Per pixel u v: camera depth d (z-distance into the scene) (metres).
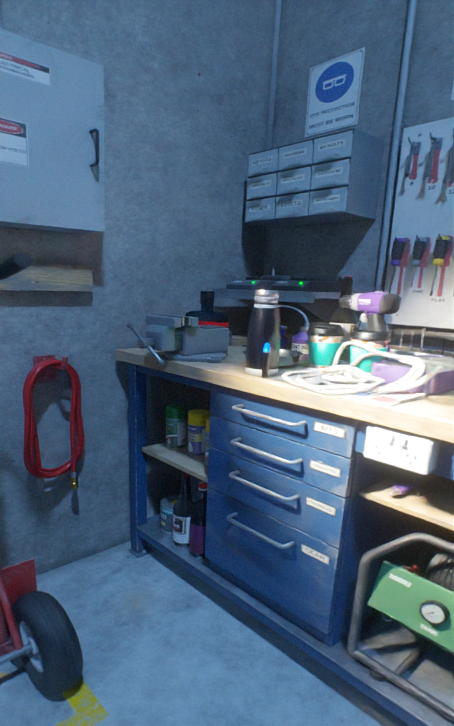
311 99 1.522
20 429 1.295
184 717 0.963
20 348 1.249
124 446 1.542
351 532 0.967
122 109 1.289
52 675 0.926
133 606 1.301
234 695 1.021
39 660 1.027
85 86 1.101
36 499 1.371
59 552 1.461
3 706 0.973
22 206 1.069
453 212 1.225
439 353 1.317
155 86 1.339
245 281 1.524
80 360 1.372
